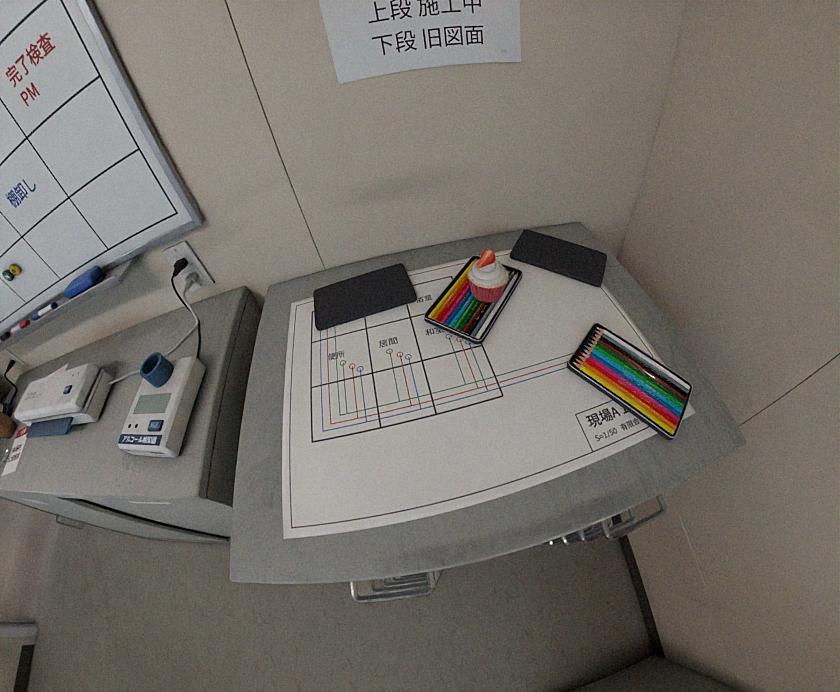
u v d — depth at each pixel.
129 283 0.533
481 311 0.471
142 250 0.470
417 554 0.288
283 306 0.573
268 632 0.808
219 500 0.378
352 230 0.568
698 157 0.367
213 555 1.005
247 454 0.389
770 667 0.206
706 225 0.402
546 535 0.276
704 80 0.285
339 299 0.540
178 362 0.436
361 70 0.348
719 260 0.392
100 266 0.466
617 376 0.363
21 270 0.393
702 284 0.447
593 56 0.339
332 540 0.307
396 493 0.334
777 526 0.277
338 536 0.310
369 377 0.441
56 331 0.564
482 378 0.411
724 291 0.396
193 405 0.431
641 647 0.588
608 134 0.452
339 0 0.265
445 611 0.821
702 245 0.424
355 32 0.304
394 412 0.401
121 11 0.189
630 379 0.356
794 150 0.195
